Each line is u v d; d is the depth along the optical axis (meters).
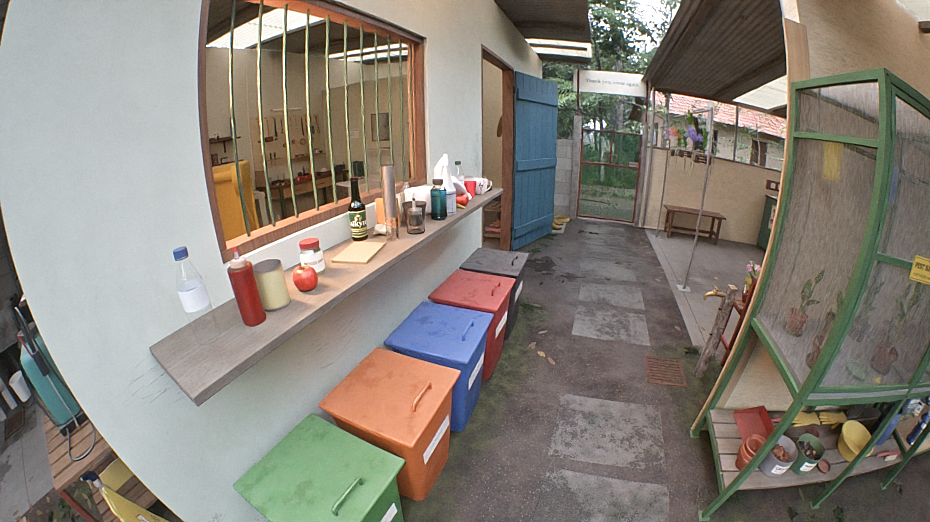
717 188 4.102
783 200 0.818
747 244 4.087
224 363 0.491
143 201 0.464
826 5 0.426
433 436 1.068
